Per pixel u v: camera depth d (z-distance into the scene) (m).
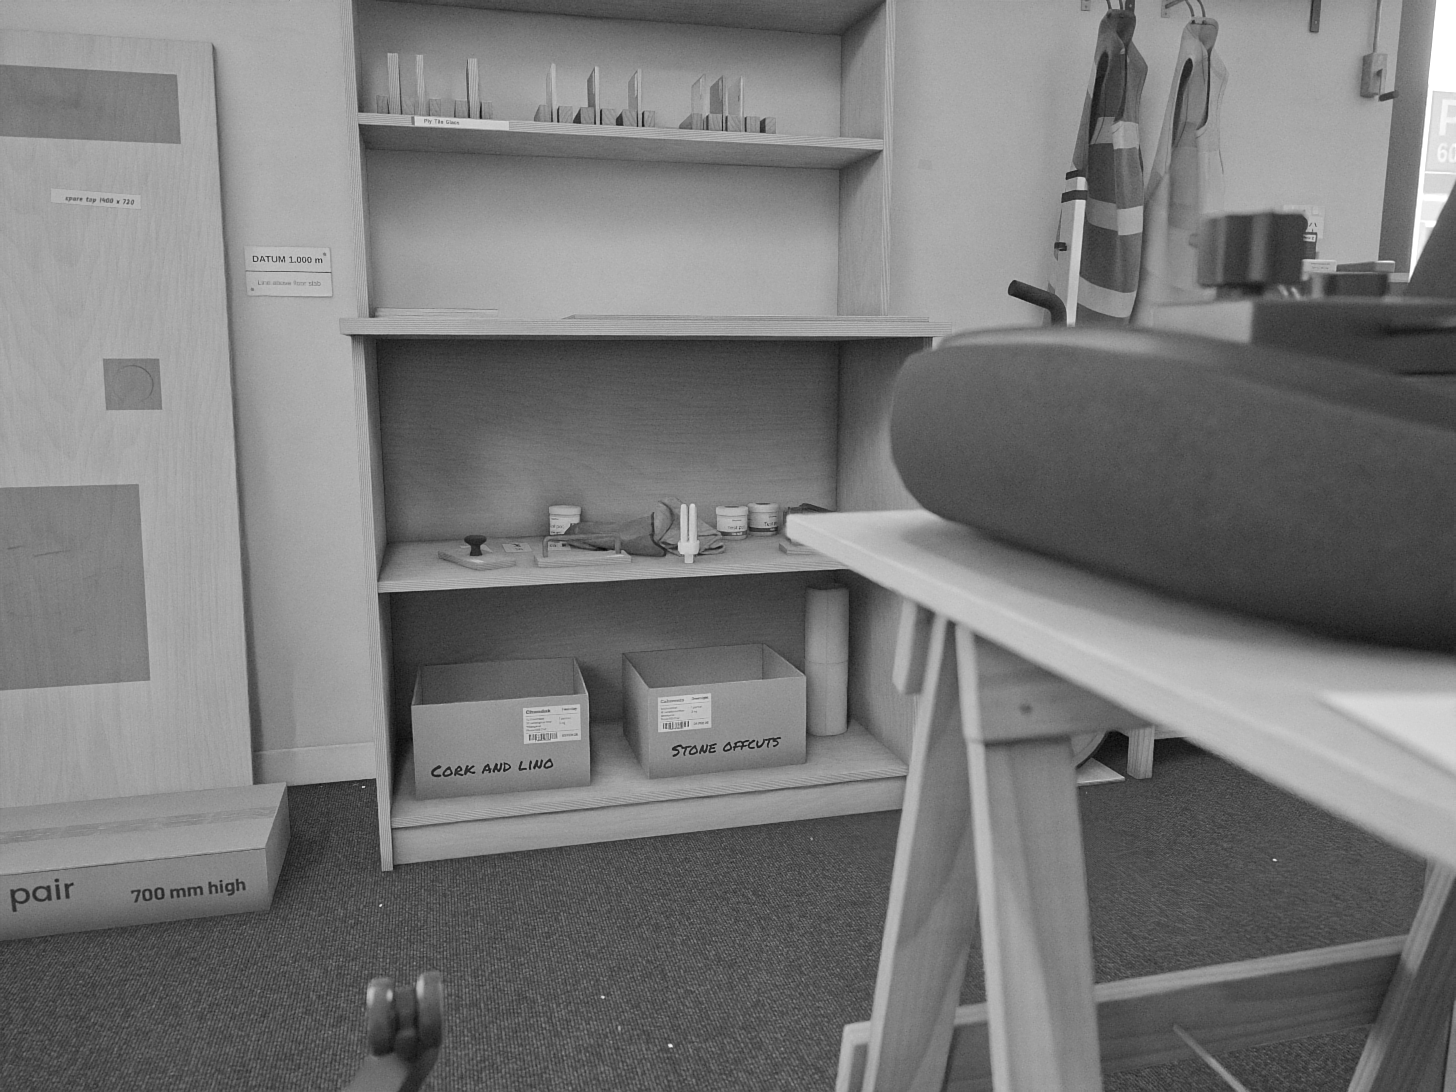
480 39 2.094
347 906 1.732
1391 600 0.436
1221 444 0.451
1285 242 0.606
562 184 2.174
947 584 0.609
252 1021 1.432
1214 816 2.068
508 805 1.900
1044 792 0.672
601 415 2.237
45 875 1.631
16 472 1.917
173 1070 1.334
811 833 1.996
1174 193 2.418
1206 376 0.462
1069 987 0.666
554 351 2.193
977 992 1.495
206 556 1.999
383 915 1.704
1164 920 1.686
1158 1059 0.979
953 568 0.656
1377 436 0.430
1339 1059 1.352
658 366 2.250
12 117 1.893
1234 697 0.406
